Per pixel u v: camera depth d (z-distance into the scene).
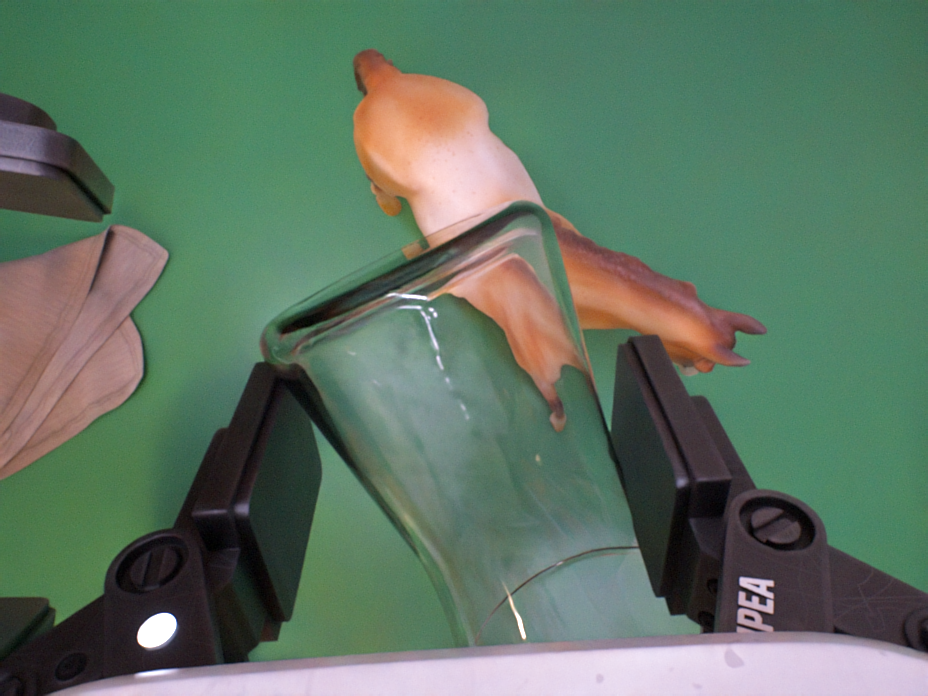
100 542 0.342
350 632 0.331
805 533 0.086
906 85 0.383
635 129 0.381
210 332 0.363
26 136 0.096
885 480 0.340
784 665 0.056
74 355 0.357
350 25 0.399
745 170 0.375
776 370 0.352
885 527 0.336
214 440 0.115
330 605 0.334
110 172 0.383
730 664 0.056
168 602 0.081
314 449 0.133
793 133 0.379
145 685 0.058
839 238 0.366
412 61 0.393
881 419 0.346
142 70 0.396
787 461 0.343
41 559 0.341
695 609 0.096
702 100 0.384
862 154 0.375
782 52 0.389
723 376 0.352
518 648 0.060
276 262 0.370
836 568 0.086
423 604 0.333
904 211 0.368
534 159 0.379
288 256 0.371
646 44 0.392
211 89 0.392
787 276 0.362
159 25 0.401
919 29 0.390
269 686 0.057
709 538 0.091
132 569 0.087
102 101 0.392
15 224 0.378
